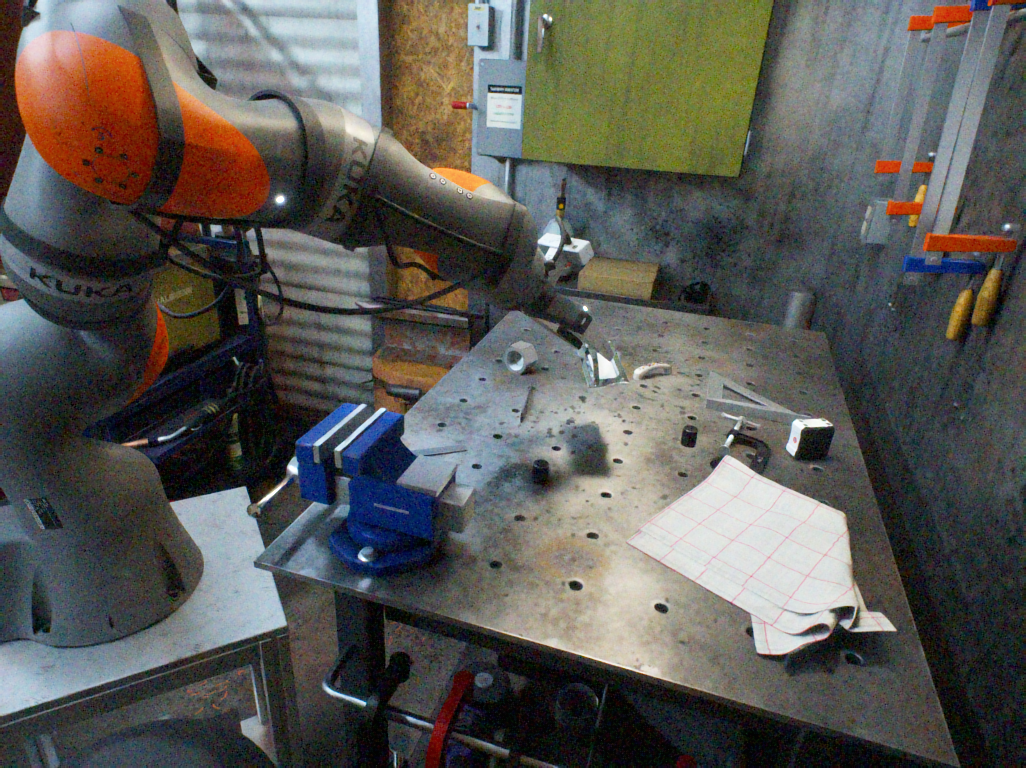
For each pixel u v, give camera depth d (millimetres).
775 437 1161
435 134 2267
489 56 2112
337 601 902
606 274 2043
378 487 792
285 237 2571
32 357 763
